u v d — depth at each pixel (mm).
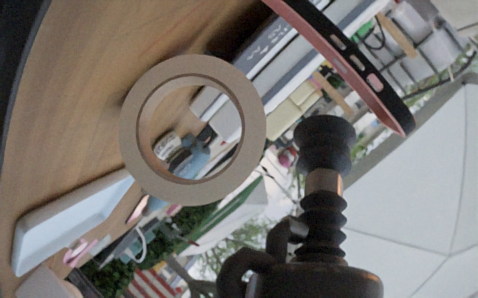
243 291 84
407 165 2977
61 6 89
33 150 154
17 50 92
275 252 71
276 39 259
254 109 200
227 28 241
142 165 203
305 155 94
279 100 369
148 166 203
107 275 1820
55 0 83
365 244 2803
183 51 220
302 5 124
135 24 143
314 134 98
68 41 111
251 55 247
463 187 2204
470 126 2342
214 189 201
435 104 2935
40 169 179
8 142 124
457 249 1942
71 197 252
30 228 196
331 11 267
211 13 197
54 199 239
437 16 946
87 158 239
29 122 130
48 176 198
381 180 3228
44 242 292
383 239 2778
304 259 73
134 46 162
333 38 123
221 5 196
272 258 70
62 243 327
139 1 127
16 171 151
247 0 217
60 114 153
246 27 271
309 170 97
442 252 2111
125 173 335
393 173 3109
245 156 200
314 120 97
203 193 202
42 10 82
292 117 776
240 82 200
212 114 333
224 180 201
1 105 108
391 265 2266
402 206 2752
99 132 220
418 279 1961
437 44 1000
